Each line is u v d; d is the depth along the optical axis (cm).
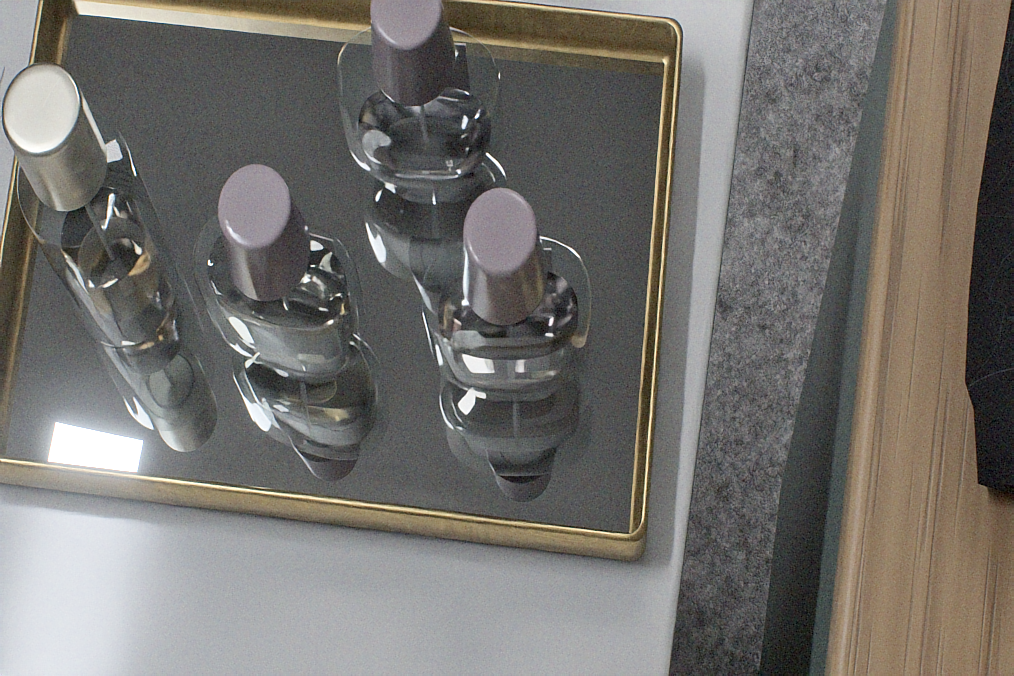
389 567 82.0
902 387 68.4
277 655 81.3
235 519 82.8
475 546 82.1
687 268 84.7
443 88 77.8
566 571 81.7
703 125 86.2
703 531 160.2
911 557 66.9
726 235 166.3
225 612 81.8
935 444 67.9
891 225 69.8
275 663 81.2
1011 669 65.9
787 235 166.1
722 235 85.2
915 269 69.4
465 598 81.6
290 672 81.1
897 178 70.3
